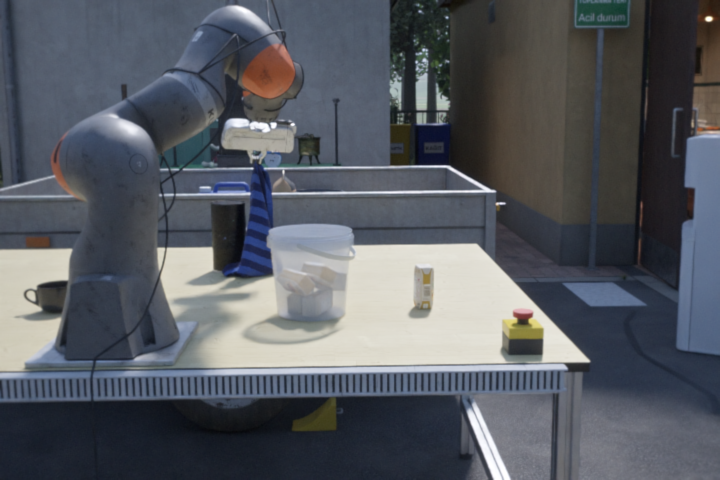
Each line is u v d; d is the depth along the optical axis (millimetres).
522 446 2990
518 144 7674
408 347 1632
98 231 1532
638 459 2873
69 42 7454
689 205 8710
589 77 6044
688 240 4009
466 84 10734
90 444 3042
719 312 3988
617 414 3287
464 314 1883
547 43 6566
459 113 11389
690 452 2926
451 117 12200
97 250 1542
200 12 7442
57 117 7558
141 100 1639
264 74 1765
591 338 4345
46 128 7571
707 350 4040
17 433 3151
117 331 1517
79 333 1516
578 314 4837
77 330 1515
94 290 1503
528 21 7209
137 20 7439
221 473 2793
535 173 7024
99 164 1501
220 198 3161
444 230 3222
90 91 7528
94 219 1529
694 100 12275
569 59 6019
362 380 1498
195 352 1612
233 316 1884
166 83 1648
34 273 2389
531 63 7117
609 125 6104
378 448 2984
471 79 10327
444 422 3221
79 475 2788
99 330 1516
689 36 5151
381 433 3119
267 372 1497
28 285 2229
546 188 6658
